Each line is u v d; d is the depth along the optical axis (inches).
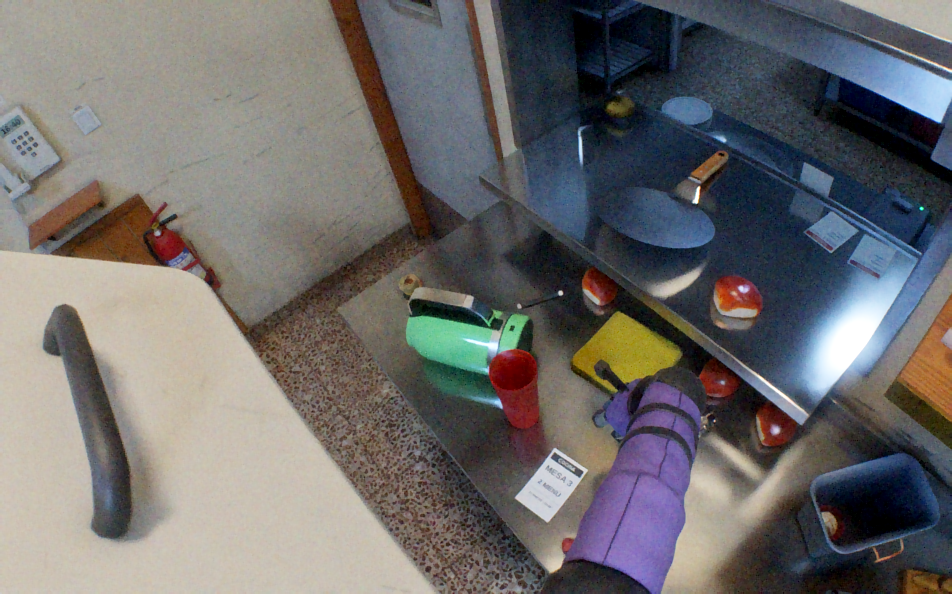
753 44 133.84
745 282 36.37
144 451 7.75
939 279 24.13
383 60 77.46
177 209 77.88
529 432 41.96
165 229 76.15
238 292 93.58
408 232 109.89
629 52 130.15
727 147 47.98
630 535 15.31
